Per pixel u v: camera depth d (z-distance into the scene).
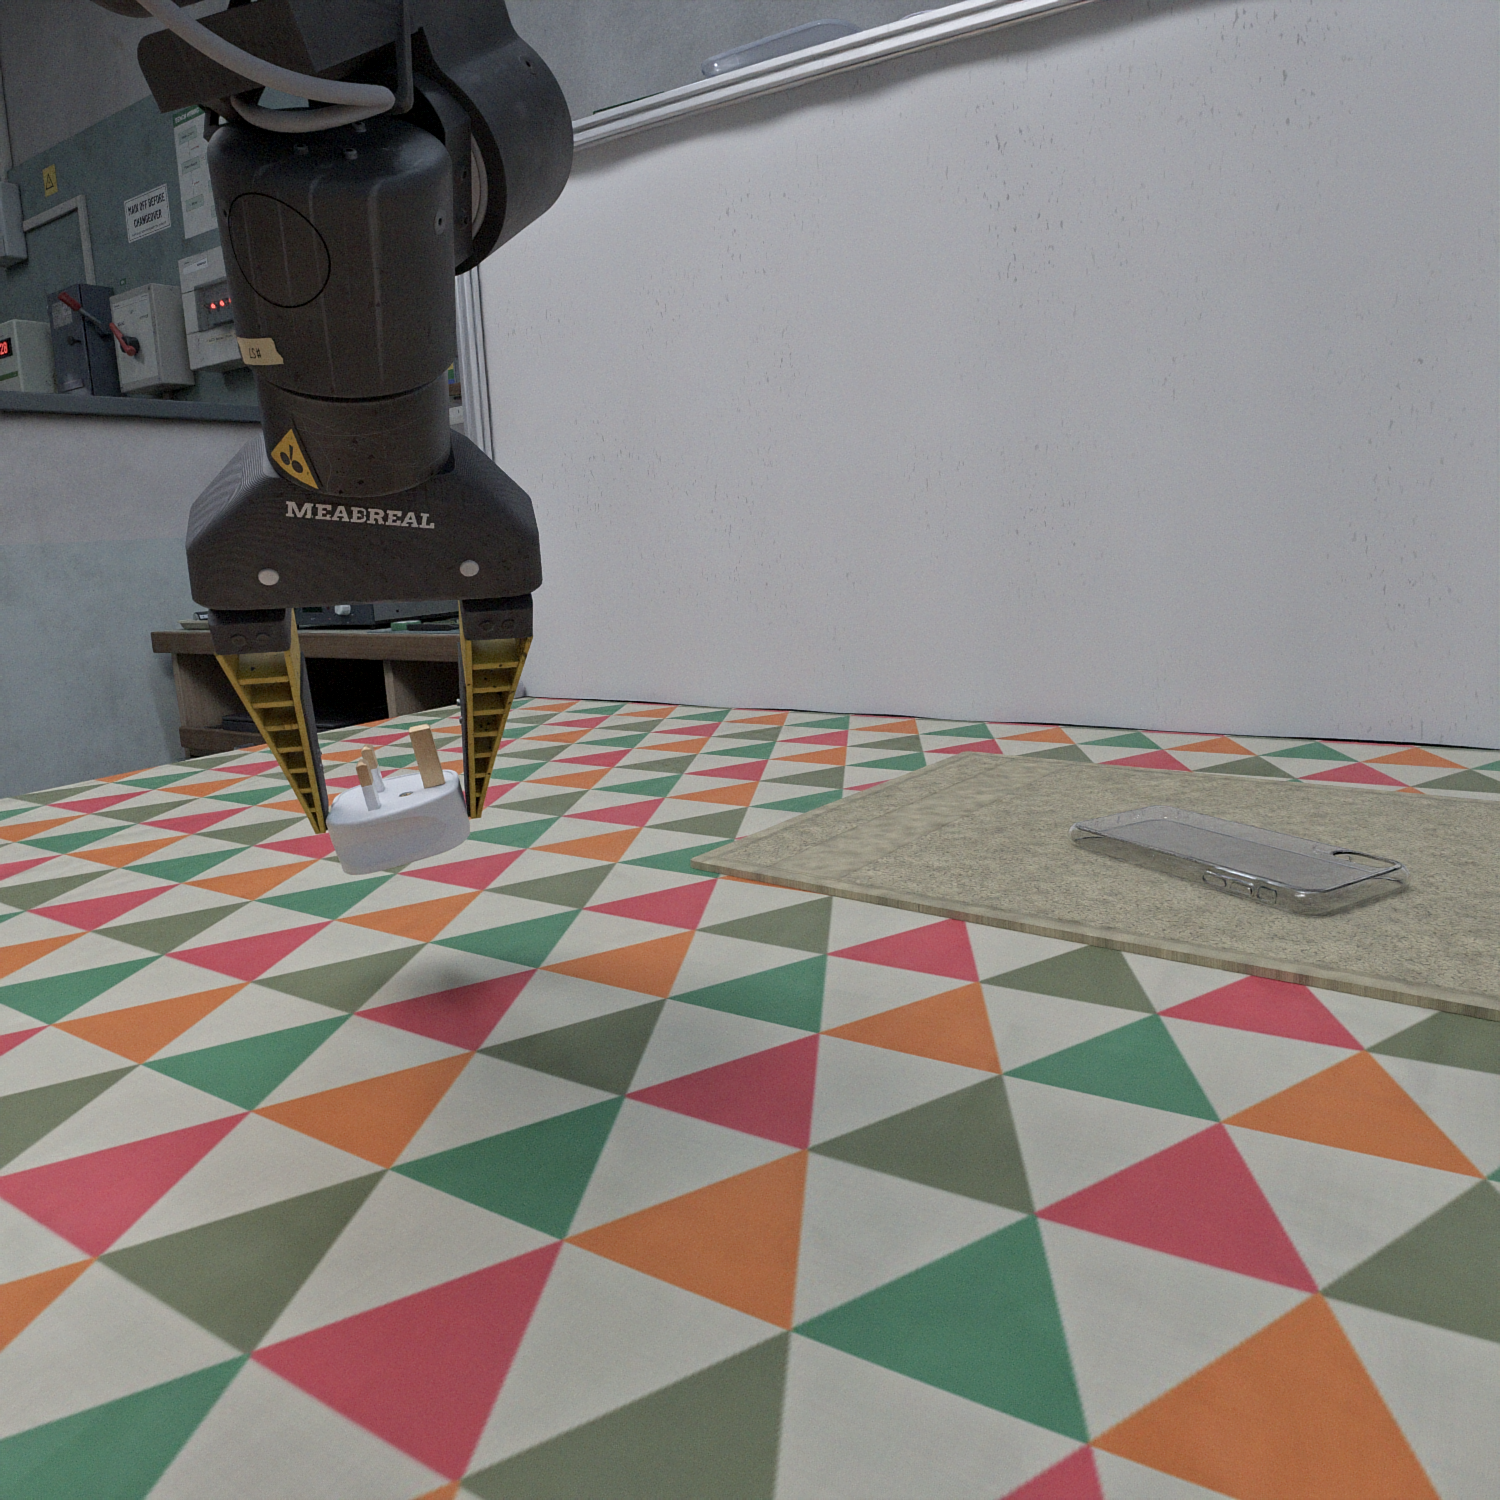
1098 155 0.818
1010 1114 0.317
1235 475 0.808
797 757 0.833
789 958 0.442
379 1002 0.416
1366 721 0.798
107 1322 0.243
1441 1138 0.291
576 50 1.892
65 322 2.749
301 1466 0.202
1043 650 0.917
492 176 0.288
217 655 0.338
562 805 0.716
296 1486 0.197
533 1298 0.248
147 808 0.763
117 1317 0.244
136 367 2.620
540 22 1.922
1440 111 0.702
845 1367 0.222
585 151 1.064
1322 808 0.607
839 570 0.999
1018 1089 0.331
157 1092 0.351
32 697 1.735
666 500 1.086
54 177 2.829
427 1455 0.204
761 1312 0.240
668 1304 0.244
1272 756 0.761
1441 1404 0.202
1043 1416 0.207
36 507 1.720
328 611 1.644
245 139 0.250
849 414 0.967
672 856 0.591
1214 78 0.765
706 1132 0.315
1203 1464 0.193
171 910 0.536
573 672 1.195
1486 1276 0.236
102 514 1.807
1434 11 0.692
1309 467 0.784
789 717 1.013
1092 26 0.802
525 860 0.596
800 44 1.668
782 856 0.567
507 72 0.292
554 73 1.926
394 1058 0.370
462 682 0.378
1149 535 0.850
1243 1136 0.298
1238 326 0.788
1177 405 0.820
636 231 1.048
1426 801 0.610
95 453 1.790
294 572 0.321
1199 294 0.798
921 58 0.871
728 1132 0.315
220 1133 0.324
